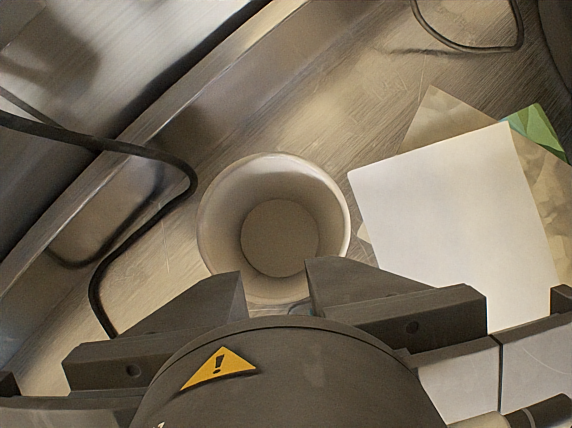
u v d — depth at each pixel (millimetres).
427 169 354
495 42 371
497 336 81
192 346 71
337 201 261
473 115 360
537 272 338
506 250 341
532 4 377
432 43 372
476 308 88
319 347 62
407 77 368
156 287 349
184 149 315
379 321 87
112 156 262
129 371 87
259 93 340
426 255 344
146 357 86
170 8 225
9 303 267
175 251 353
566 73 346
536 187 349
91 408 77
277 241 344
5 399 79
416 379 70
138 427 53
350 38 374
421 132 360
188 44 268
